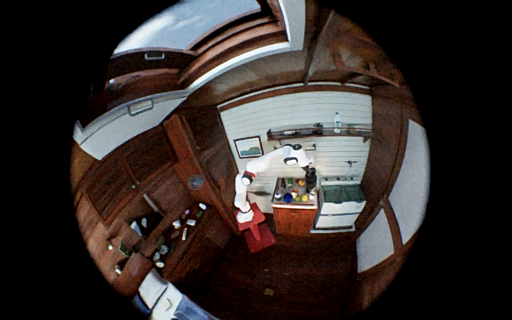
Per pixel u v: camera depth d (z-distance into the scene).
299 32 0.102
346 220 0.986
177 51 0.176
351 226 0.997
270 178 1.617
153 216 0.955
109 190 0.378
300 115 1.003
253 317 0.423
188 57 0.250
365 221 0.772
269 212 2.099
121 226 0.513
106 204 0.322
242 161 1.632
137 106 0.221
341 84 0.613
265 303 0.700
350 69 0.218
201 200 1.495
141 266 0.526
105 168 0.351
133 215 0.702
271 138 1.098
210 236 1.275
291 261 1.180
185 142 0.938
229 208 1.487
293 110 1.002
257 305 0.685
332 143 1.009
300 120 1.032
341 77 0.506
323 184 1.194
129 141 0.588
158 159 0.908
